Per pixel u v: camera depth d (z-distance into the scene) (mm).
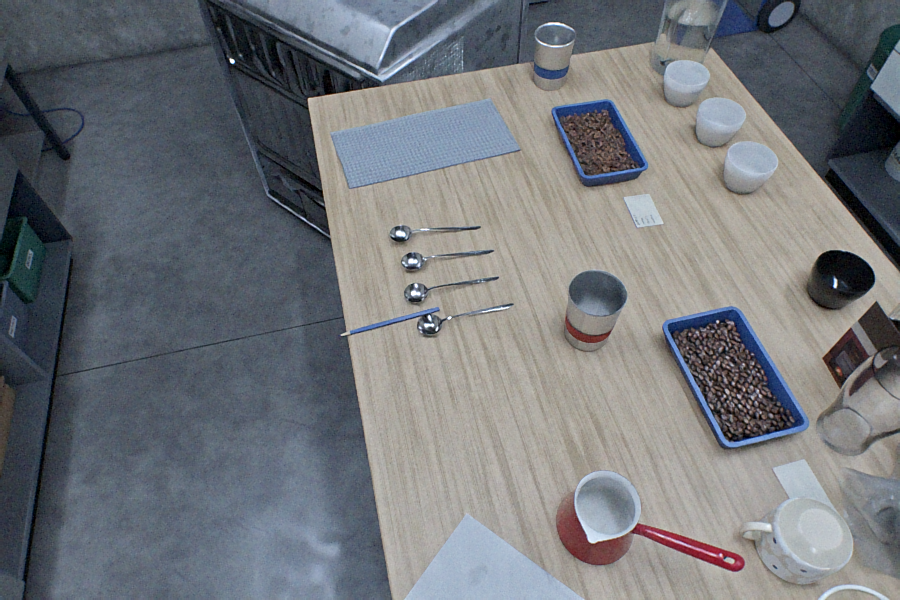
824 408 885
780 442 857
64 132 2732
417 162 1191
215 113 2788
